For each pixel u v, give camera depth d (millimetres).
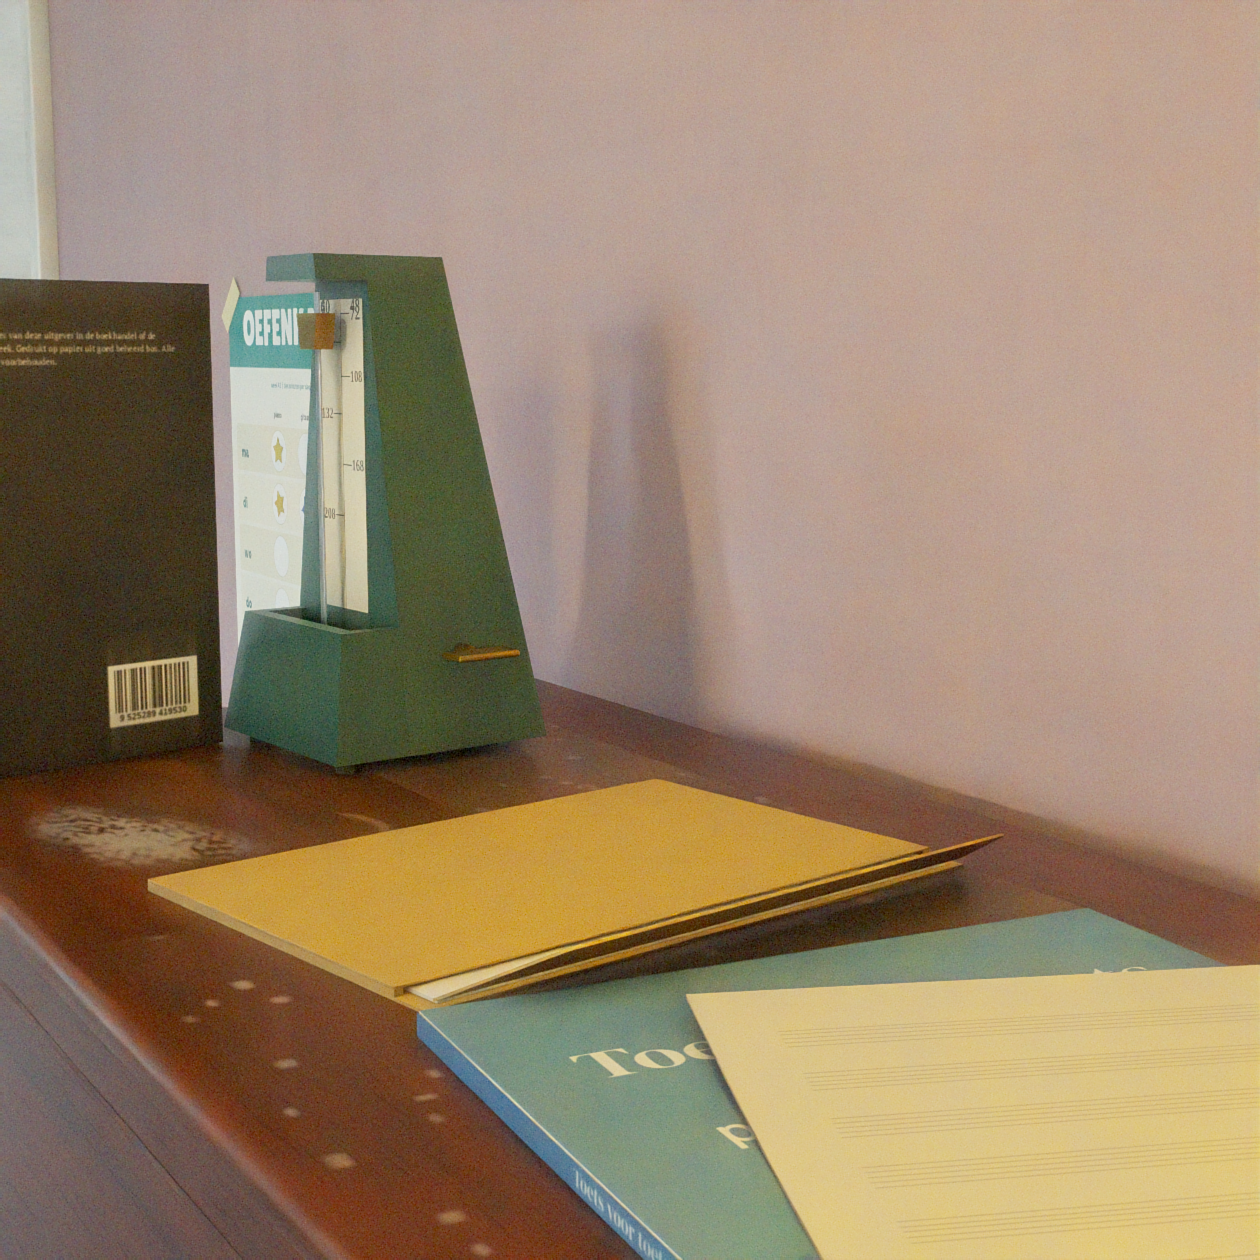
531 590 1178
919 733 869
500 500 1204
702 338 996
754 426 961
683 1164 419
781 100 922
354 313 851
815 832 721
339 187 1383
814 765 855
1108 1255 374
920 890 659
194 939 604
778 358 940
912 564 864
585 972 572
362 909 622
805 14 901
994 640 821
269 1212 429
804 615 937
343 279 836
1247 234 690
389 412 845
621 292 1061
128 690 865
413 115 1270
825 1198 400
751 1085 457
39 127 2007
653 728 938
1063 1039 485
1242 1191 402
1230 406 702
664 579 1045
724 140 965
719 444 989
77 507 838
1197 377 714
